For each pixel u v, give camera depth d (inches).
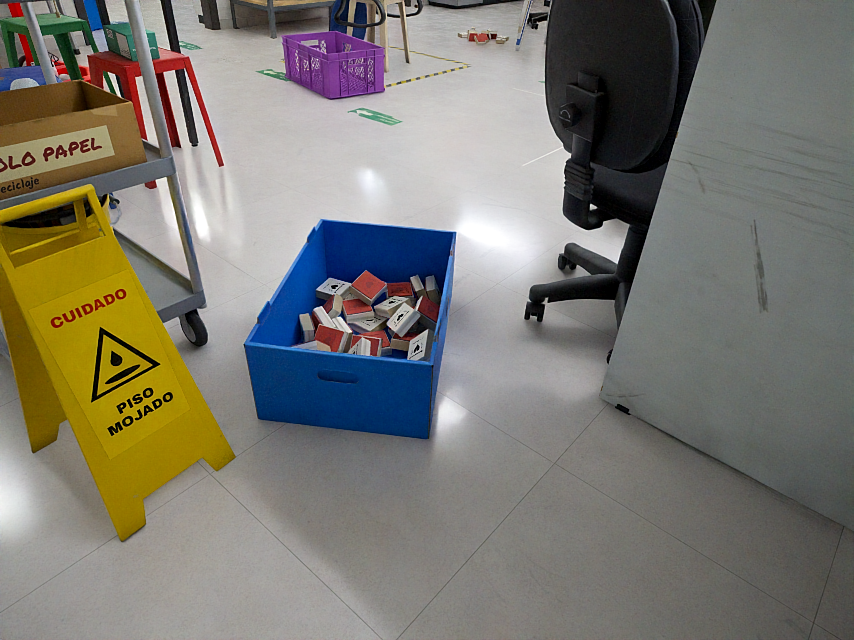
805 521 46.19
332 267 69.58
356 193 93.47
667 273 46.34
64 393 37.61
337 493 46.46
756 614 39.86
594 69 47.44
